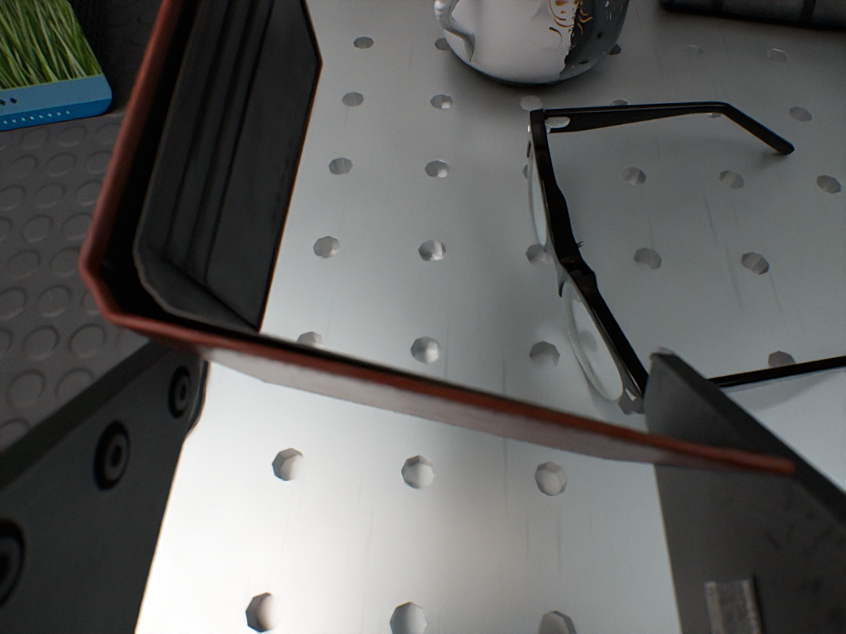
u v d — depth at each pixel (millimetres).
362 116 310
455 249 264
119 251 71
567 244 226
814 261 257
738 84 318
